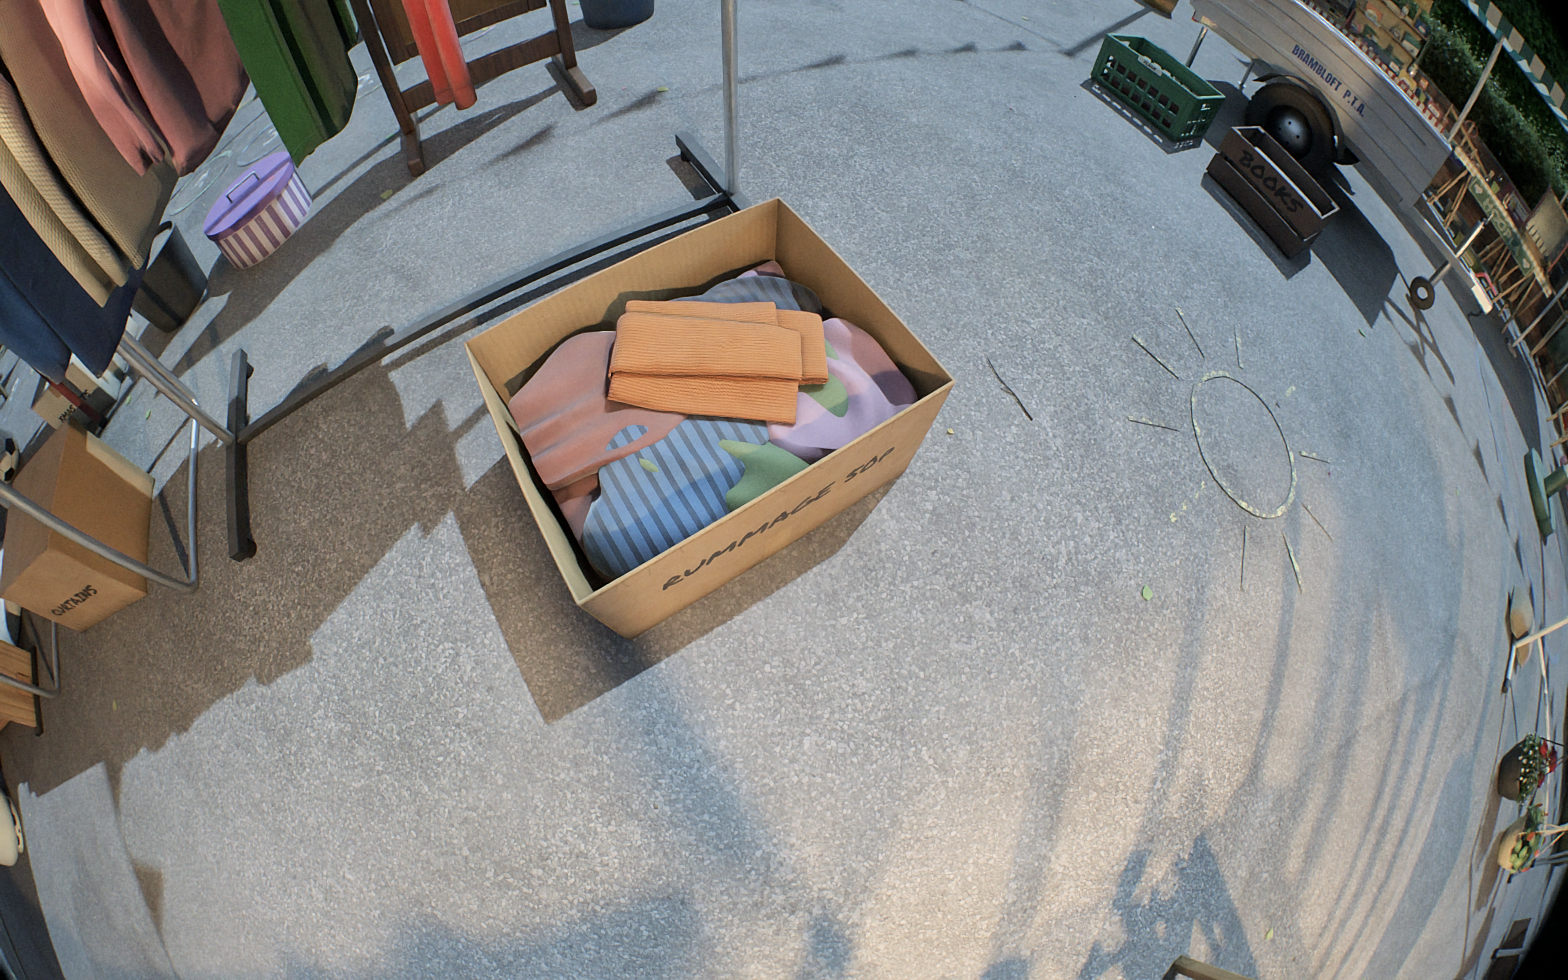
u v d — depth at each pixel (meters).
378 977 0.464
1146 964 0.486
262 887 0.490
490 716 0.664
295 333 0.942
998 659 0.711
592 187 1.096
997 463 0.836
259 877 0.498
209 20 0.306
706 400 0.642
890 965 0.532
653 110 1.232
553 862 0.586
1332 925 0.418
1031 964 0.516
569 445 0.624
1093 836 0.595
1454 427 0.942
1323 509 0.806
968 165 1.162
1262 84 1.973
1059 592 0.750
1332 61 0.917
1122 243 1.082
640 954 0.536
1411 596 0.707
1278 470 0.843
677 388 0.639
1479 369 1.127
